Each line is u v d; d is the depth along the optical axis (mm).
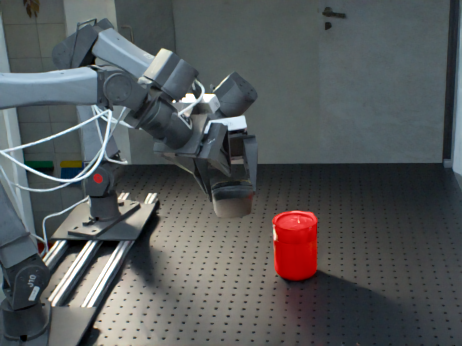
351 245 1571
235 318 1325
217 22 3664
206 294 1413
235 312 1344
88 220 1649
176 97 1240
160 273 1496
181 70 1228
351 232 1630
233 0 3617
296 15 3606
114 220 1662
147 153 3123
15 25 3377
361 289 1398
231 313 1341
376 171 1968
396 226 1647
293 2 3586
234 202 1377
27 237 1177
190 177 1994
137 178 2006
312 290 1404
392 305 1340
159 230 1688
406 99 3319
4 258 1169
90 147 1601
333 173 1969
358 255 1527
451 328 1262
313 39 3637
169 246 1609
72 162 3518
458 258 1494
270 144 3853
